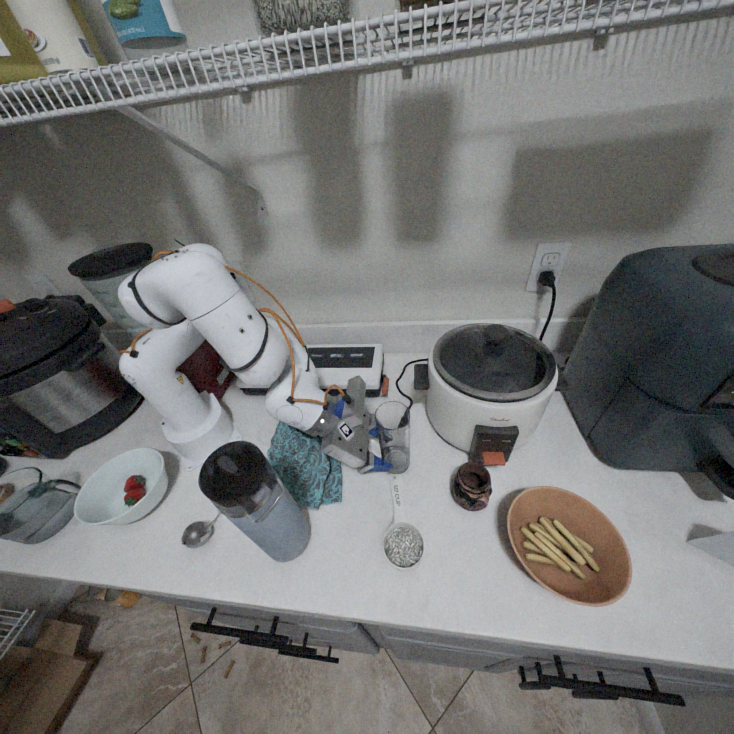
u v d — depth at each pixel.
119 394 0.756
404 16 0.253
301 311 0.838
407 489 0.569
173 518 0.575
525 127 0.519
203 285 0.348
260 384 0.426
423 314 0.799
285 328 0.474
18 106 0.474
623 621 0.402
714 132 0.496
